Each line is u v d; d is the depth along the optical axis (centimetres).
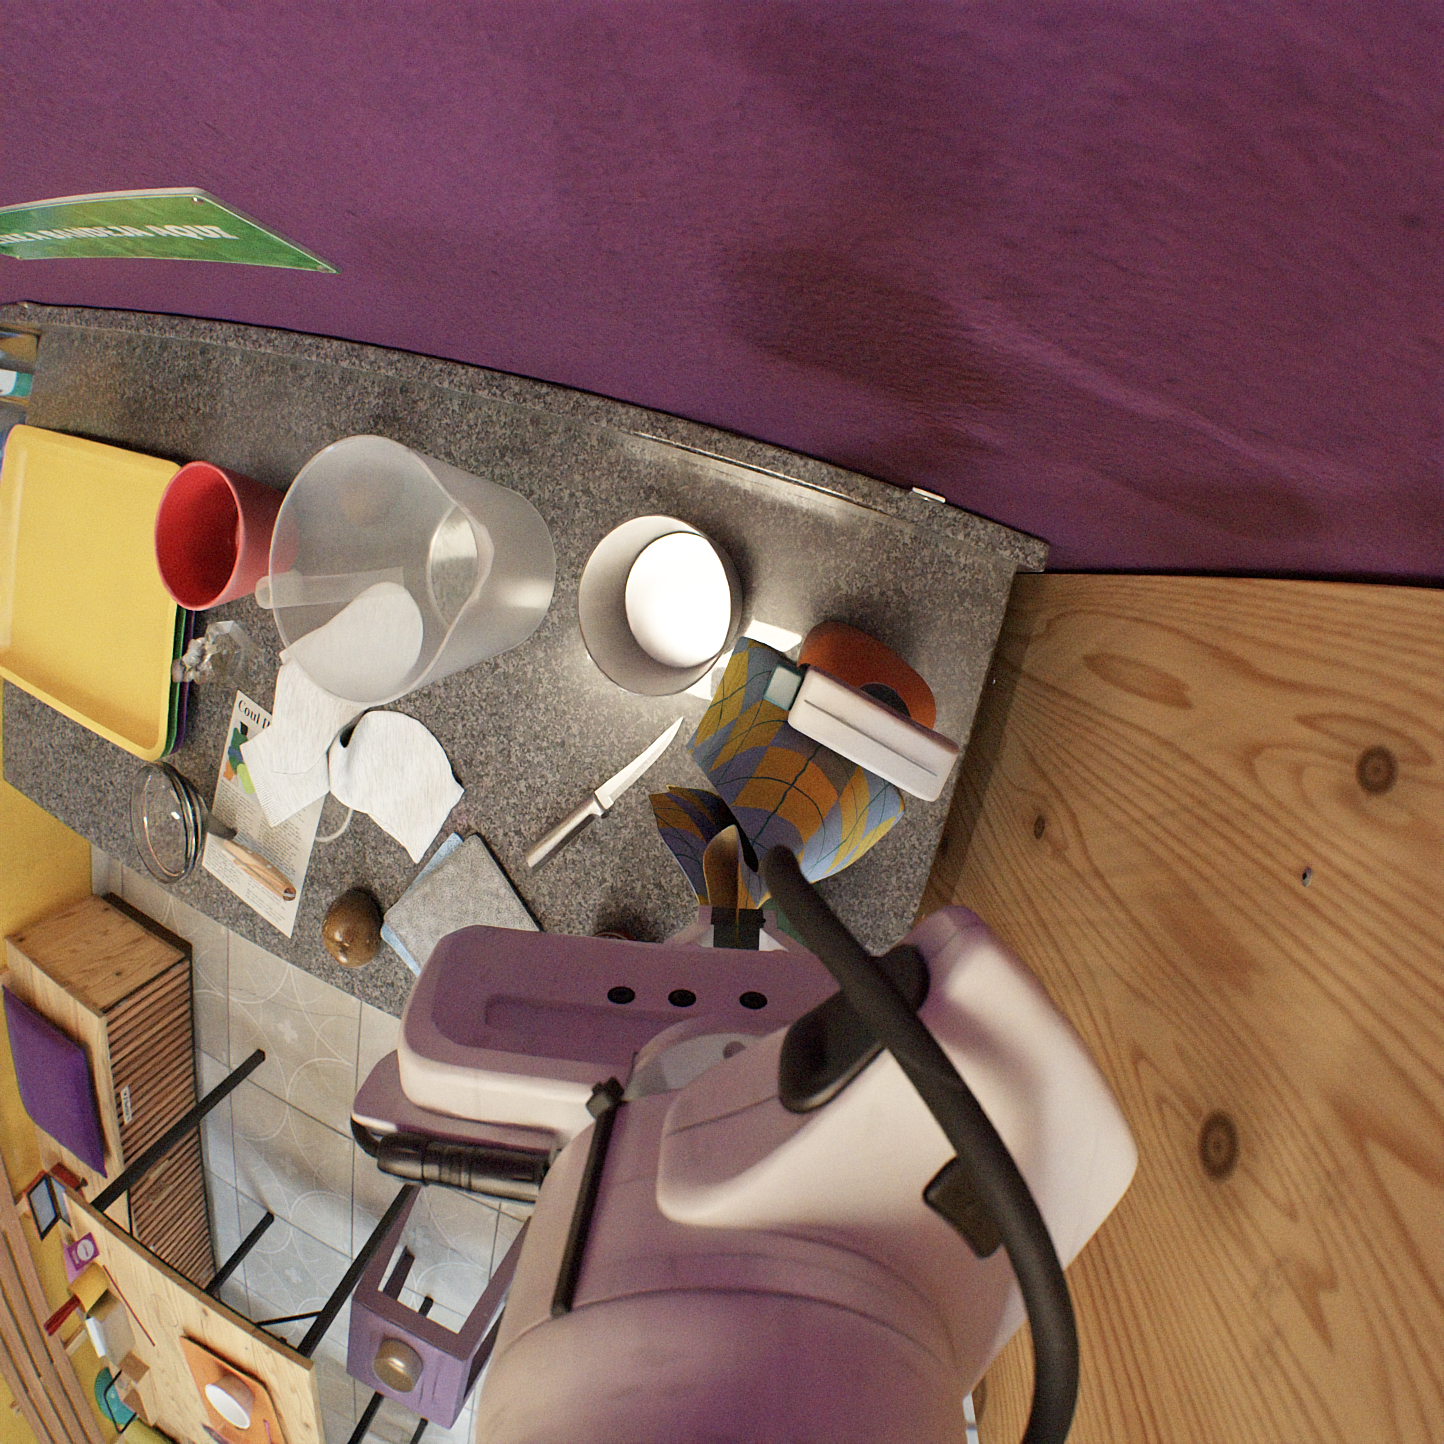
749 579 56.4
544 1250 11.6
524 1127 17.6
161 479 56.7
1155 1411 19.5
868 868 58.7
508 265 24.5
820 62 9.5
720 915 28.2
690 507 56.0
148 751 59.8
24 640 62.7
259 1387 109.7
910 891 58.6
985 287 15.4
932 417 28.5
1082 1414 23.4
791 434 43.2
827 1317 9.4
